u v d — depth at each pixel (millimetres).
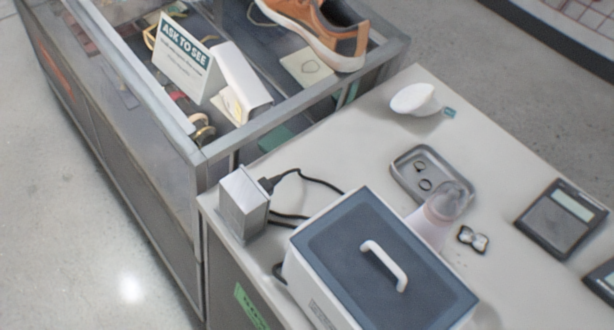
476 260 737
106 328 1542
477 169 835
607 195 1815
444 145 865
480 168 836
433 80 960
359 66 885
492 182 819
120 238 1725
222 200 742
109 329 1540
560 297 703
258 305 835
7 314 1571
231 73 1016
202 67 812
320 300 610
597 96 2105
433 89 873
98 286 1623
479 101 2094
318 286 595
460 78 2176
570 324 682
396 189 812
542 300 700
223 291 1025
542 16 2252
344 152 858
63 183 1864
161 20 857
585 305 697
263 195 700
